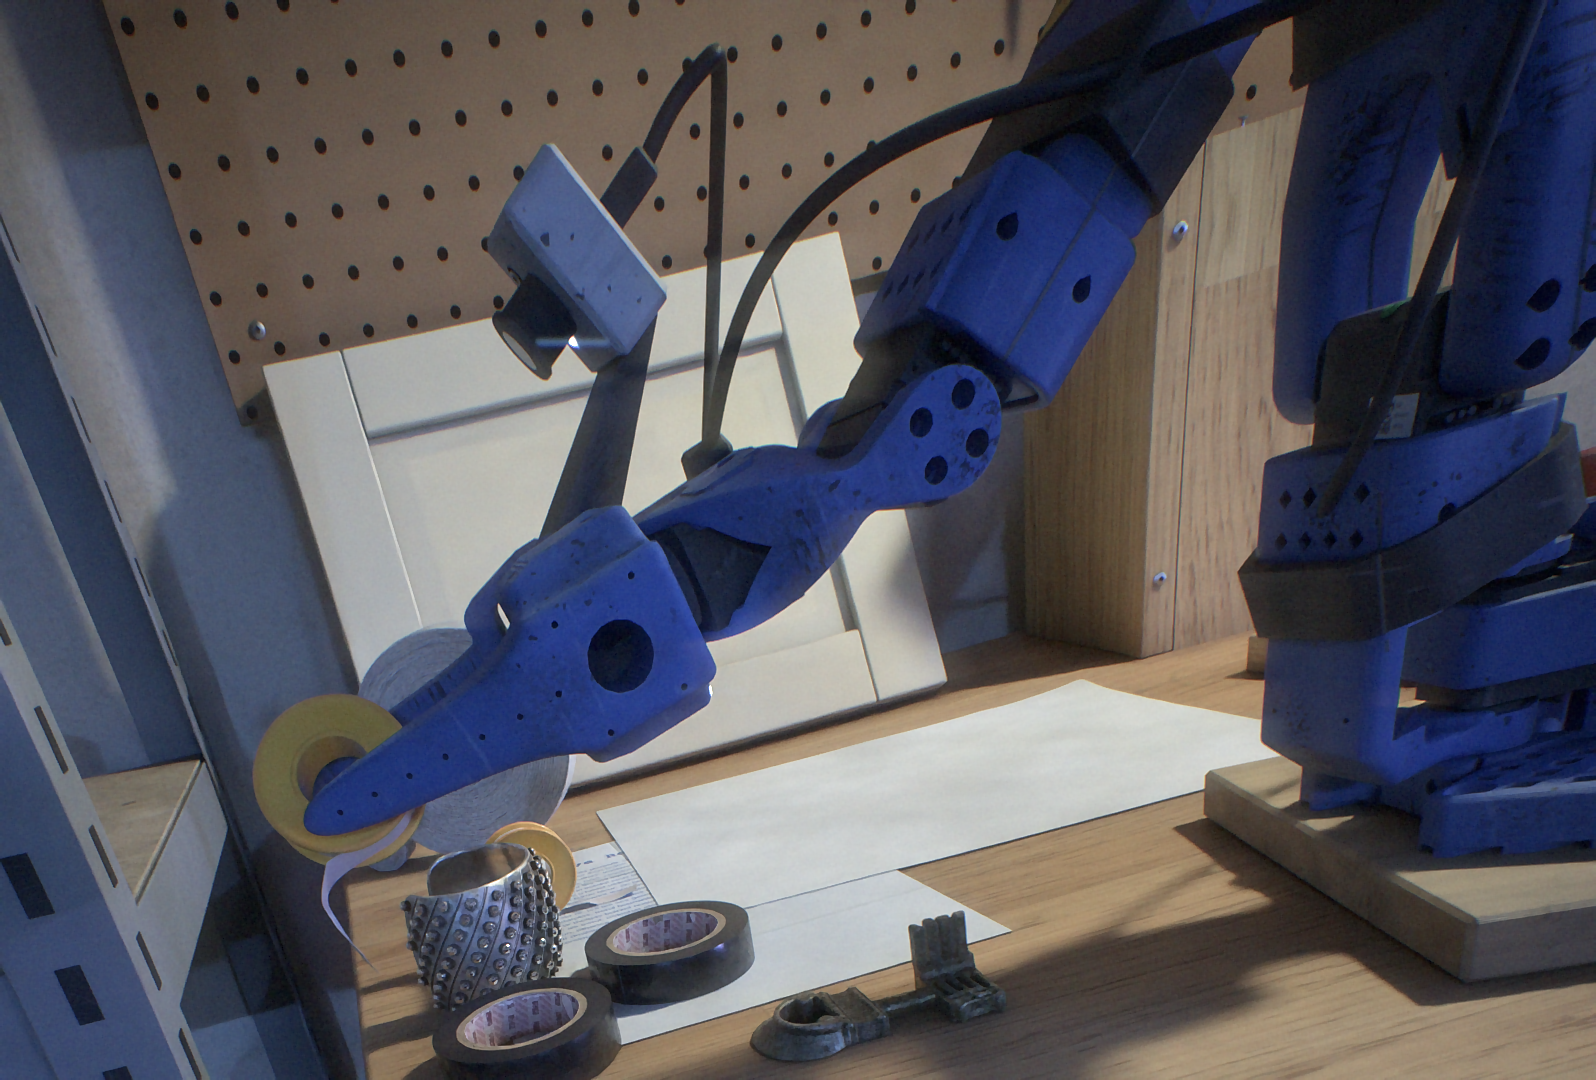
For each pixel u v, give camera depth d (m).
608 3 0.668
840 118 0.710
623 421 0.284
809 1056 0.342
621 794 0.683
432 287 0.695
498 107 0.672
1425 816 0.334
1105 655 0.722
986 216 0.253
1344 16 0.288
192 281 0.691
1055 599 0.780
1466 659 0.329
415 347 0.686
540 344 0.280
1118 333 0.656
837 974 0.391
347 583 0.680
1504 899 0.304
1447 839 0.330
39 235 0.671
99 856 0.395
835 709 0.712
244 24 0.639
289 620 0.765
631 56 0.678
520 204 0.261
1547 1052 0.275
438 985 0.422
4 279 0.657
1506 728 0.339
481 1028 0.389
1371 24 0.283
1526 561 0.320
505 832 0.497
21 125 0.654
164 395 0.707
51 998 0.395
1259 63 0.751
